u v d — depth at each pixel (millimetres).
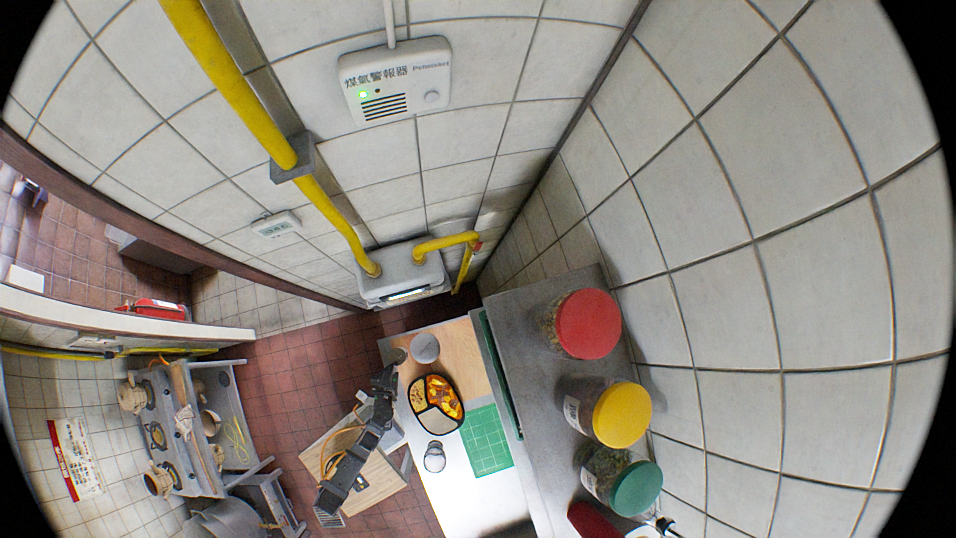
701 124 232
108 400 659
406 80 261
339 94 286
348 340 1864
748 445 215
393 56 232
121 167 181
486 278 1644
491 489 977
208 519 794
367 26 213
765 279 201
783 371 178
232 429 1408
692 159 263
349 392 1782
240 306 1823
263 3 140
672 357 373
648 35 242
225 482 1229
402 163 475
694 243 297
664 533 242
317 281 960
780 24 84
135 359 1006
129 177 203
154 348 901
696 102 226
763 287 204
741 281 234
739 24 126
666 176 314
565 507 411
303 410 1712
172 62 132
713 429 285
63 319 300
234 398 1466
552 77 356
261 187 386
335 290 1160
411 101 294
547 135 512
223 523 846
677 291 344
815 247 133
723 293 263
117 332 596
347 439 1006
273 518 1185
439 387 1033
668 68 241
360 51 232
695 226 289
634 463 314
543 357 475
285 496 1515
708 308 291
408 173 512
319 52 220
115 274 963
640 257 410
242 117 200
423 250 699
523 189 741
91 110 89
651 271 392
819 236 127
